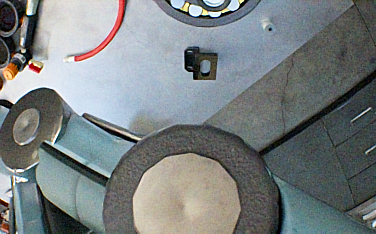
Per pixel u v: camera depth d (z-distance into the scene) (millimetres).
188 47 537
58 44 526
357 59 1462
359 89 1573
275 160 1851
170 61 568
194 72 536
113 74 591
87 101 649
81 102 651
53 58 552
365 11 1212
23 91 620
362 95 1463
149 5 474
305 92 1684
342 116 1538
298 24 492
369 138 1290
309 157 1614
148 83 610
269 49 540
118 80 603
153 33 519
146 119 693
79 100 646
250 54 551
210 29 512
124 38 525
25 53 508
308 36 510
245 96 1723
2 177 975
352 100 1520
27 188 57
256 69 578
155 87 619
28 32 466
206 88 620
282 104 1766
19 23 454
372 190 1124
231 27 507
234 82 606
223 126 1924
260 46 536
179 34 521
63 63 564
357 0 1172
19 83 600
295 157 1713
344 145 1427
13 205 57
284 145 1853
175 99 644
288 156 1770
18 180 60
